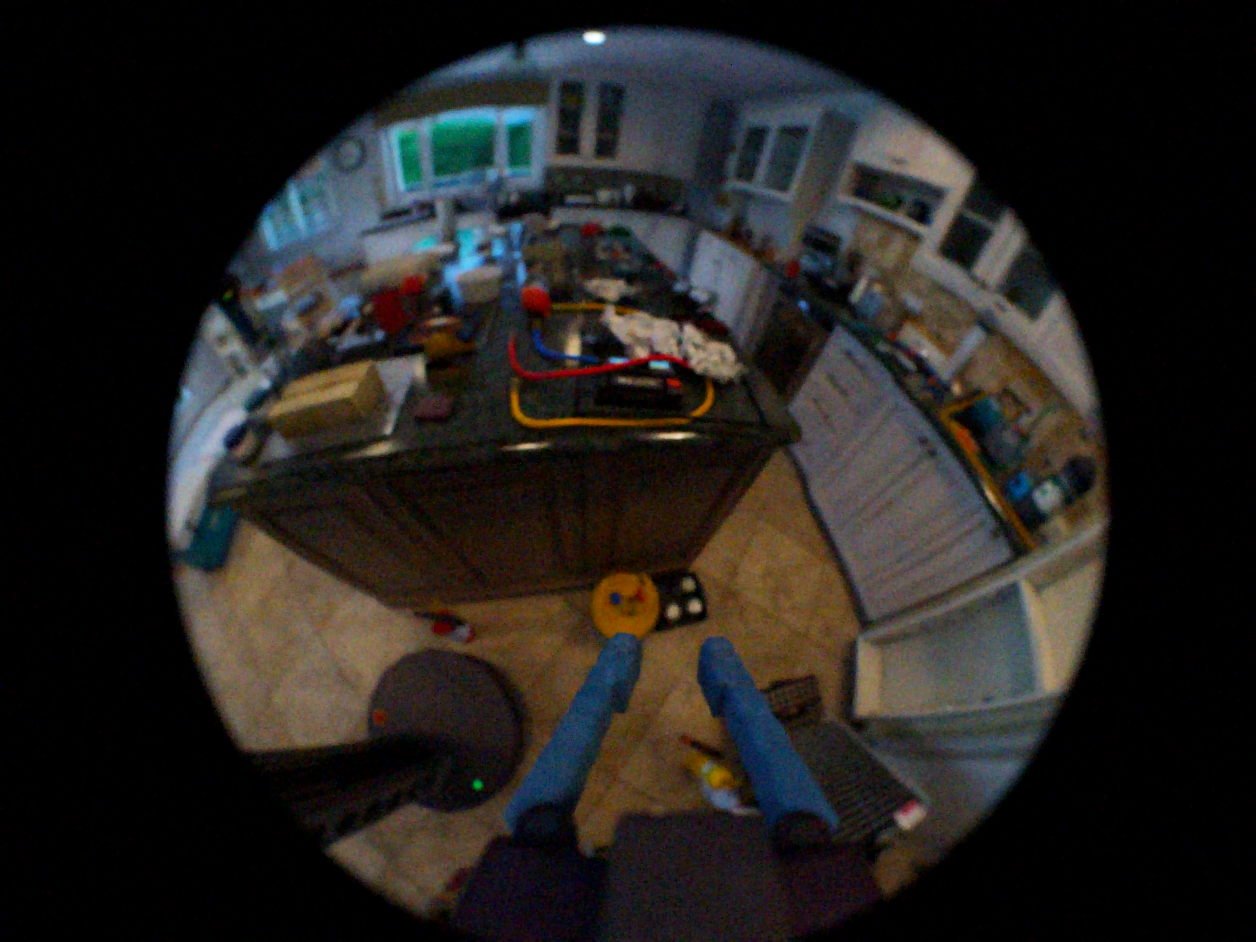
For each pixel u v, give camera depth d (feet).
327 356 1.680
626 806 2.602
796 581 4.552
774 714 2.703
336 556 2.068
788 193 4.980
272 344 1.300
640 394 1.655
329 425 1.328
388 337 1.882
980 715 1.543
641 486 2.228
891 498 3.554
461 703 2.364
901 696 2.679
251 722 1.778
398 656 3.092
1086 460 1.185
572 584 3.733
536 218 3.670
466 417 1.537
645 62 3.601
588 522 2.526
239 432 1.019
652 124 6.073
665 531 3.004
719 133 6.956
